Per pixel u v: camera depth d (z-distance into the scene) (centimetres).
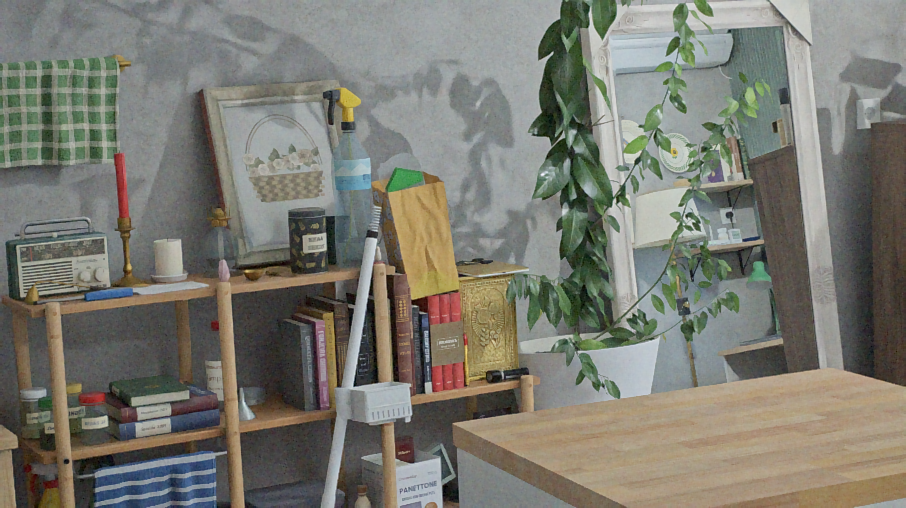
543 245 452.8
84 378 396.3
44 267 365.1
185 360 394.0
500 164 444.1
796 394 293.2
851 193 502.0
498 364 412.6
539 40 446.2
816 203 481.7
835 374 307.7
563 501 248.4
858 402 285.1
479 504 276.7
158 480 362.5
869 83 501.3
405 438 408.9
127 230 376.8
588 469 250.6
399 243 393.2
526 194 448.8
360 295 382.7
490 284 409.4
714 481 241.1
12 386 388.4
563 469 251.3
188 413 372.5
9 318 386.6
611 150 451.4
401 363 393.8
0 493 348.3
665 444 263.2
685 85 423.6
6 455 348.1
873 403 283.9
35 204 387.0
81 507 398.9
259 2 408.1
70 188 390.5
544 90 411.8
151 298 362.3
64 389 352.5
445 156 436.2
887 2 501.6
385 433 389.4
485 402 448.8
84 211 392.6
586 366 406.0
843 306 504.6
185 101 401.6
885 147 478.8
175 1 398.2
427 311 397.4
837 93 495.8
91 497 381.1
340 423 379.9
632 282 452.5
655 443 264.1
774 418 276.7
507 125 444.0
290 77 413.8
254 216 400.2
